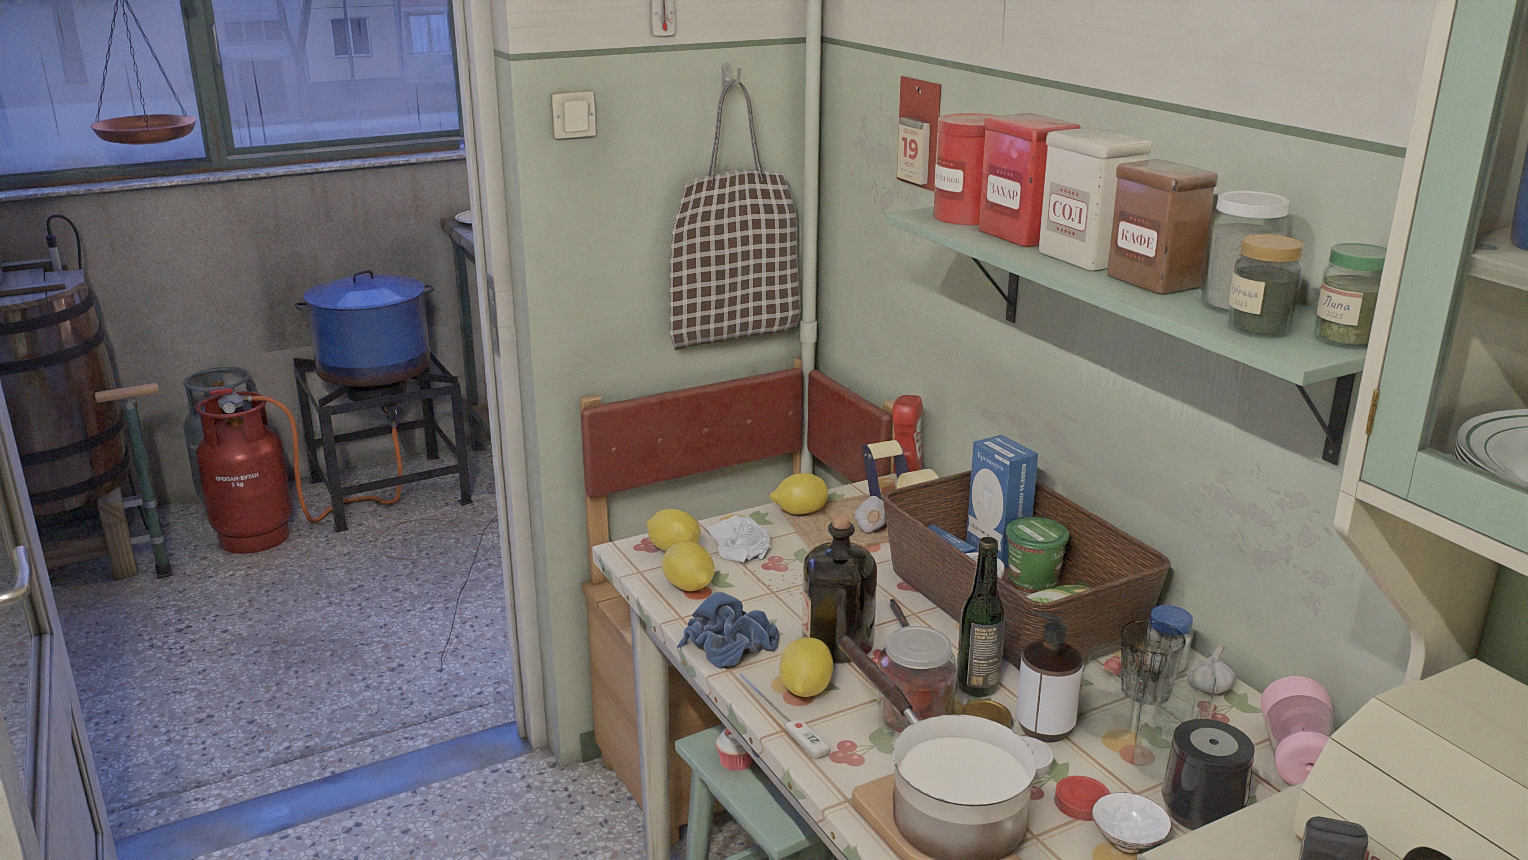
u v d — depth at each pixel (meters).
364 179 3.925
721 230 2.479
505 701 3.023
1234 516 1.781
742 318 2.578
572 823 2.632
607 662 2.614
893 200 2.379
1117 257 1.695
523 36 2.213
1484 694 1.334
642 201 2.429
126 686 3.074
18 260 3.549
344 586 3.513
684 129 2.419
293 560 3.647
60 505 3.391
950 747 1.540
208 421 3.539
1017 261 1.786
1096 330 1.957
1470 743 1.252
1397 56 1.439
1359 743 1.290
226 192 3.747
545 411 2.482
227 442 3.568
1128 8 1.780
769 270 2.566
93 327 3.402
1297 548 1.693
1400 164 1.460
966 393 2.288
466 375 4.260
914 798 1.434
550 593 2.631
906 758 1.520
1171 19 1.716
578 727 2.785
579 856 2.543
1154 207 1.620
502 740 2.877
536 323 2.410
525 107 2.258
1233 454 1.761
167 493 3.963
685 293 2.495
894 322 2.453
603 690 2.675
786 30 2.451
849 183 2.503
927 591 1.994
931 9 2.172
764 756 1.678
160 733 2.905
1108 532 1.958
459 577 3.561
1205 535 1.836
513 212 2.362
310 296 3.750
